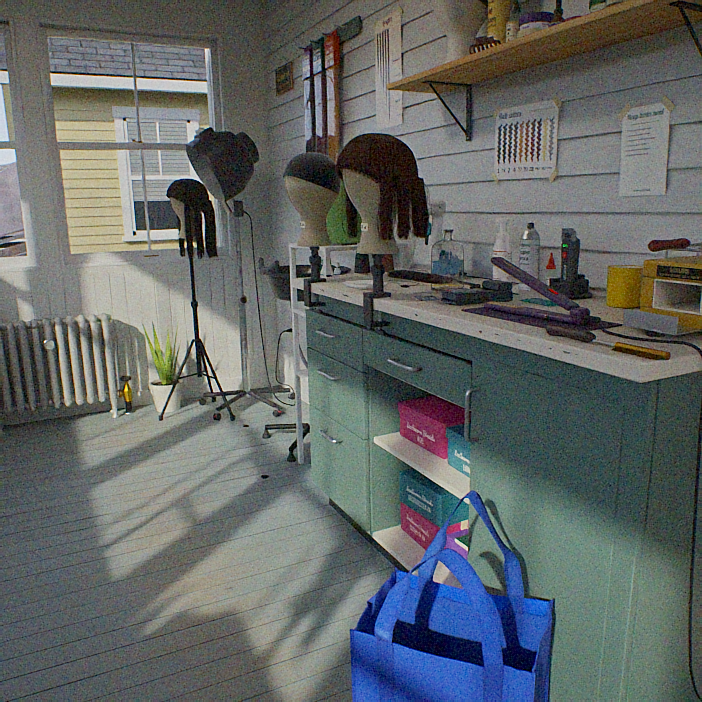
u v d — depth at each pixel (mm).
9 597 1934
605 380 1110
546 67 1812
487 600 1091
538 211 1914
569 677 1275
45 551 2201
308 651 1682
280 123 3698
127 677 1593
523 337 1227
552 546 1278
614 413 1096
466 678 1089
